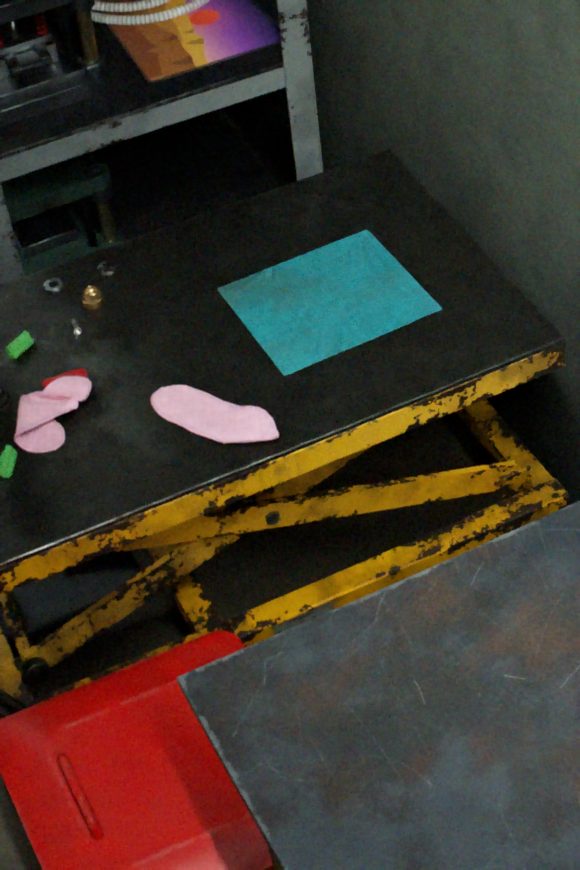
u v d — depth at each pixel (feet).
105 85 8.262
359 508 6.894
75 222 9.252
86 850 5.068
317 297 6.902
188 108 8.249
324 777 3.892
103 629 6.521
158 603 7.668
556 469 8.039
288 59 8.415
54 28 8.489
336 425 6.290
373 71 8.408
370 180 7.590
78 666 7.333
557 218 7.032
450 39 7.393
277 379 6.495
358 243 7.202
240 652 4.201
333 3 8.604
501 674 4.167
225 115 11.097
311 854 3.708
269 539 8.027
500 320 6.802
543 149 6.921
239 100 8.404
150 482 6.020
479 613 4.331
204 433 6.215
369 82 8.515
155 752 5.409
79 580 7.041
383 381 6.495
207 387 6.449
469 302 6.893
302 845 3.728
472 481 7.215
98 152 10.054
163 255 7.127
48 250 9.039
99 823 5.156
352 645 4.233
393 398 6.417
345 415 6.336
